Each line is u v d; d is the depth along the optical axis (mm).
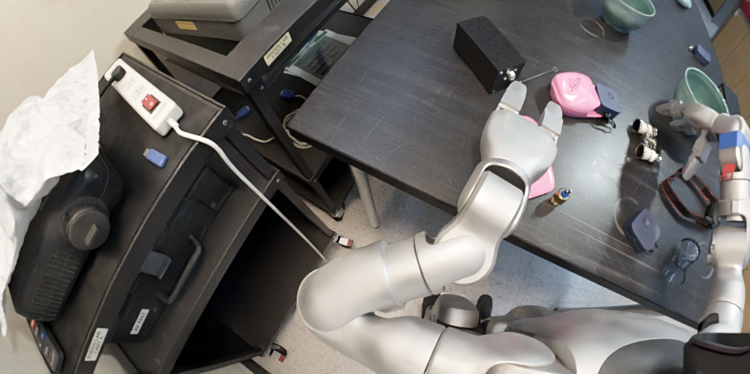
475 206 239
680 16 678
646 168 462
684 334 172
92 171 293
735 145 238
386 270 252
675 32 636
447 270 238
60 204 257
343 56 623
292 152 763
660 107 442
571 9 667
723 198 253
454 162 501
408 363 214
